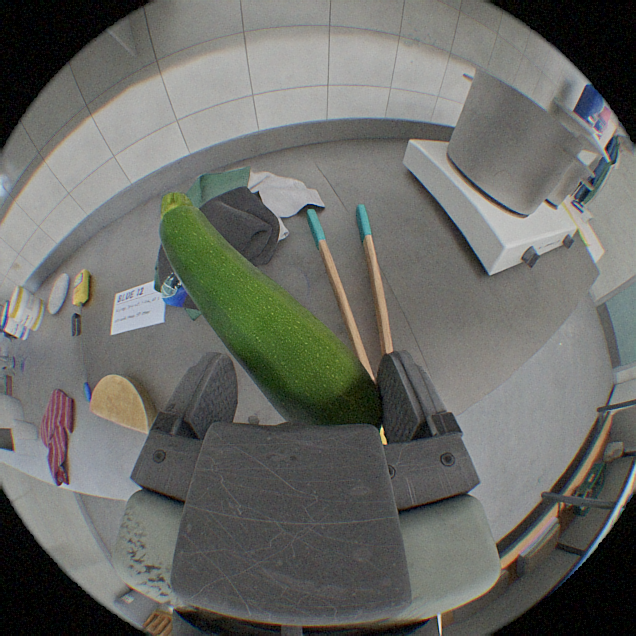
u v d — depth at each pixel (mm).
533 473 852
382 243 325
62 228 269
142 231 344
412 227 339
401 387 87
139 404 217
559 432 930
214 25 96
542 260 336
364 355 245
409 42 180
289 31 153
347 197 358
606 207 727
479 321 286
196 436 70
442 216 352
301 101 317
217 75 204
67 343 264
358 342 249
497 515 780
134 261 320
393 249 322
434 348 273
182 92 205
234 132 339
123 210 358
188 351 269
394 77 279
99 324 279
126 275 310
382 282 303
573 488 522
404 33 158
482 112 167
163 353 267
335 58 228
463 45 150
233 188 339
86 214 298
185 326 281
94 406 206
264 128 356
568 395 1024
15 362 226
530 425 989
